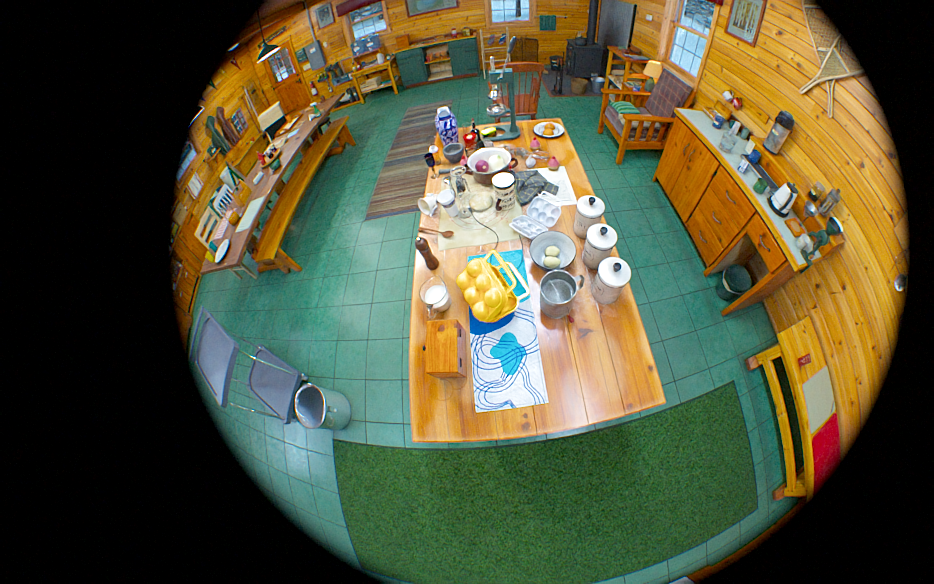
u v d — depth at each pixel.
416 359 0.860
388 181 2.745
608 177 2.762
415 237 2.293
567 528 1.046
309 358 1.587
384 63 3.695
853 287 0.939
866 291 0.815
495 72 1.276
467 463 1.299
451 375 0.783
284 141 2.178
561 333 0.931
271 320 1.722
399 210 2.480
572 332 0.933
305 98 4.016
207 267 1.161
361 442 1.290
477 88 4.180
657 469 1.248
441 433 0.718
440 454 1.318
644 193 2.635
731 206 1.634
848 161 0.879
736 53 1.584
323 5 2.534
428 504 1.098
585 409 0.781
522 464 1.312
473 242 1.155
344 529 0.808
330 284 1.990
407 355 1.696
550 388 0.819
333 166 3.015
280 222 1.843
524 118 3.478
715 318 1.851
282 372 1.338
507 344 0.905
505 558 0.894
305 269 2.069
